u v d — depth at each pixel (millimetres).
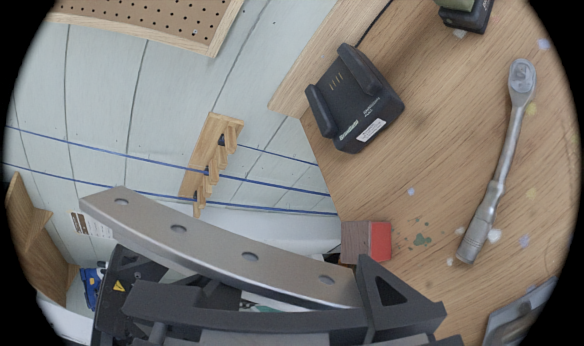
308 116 578
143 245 98
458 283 239
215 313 68
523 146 200
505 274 191
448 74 297
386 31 407
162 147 591
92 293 867
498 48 227
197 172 669
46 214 614
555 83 158
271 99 554
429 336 84
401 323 79
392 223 346
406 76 362
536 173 183
